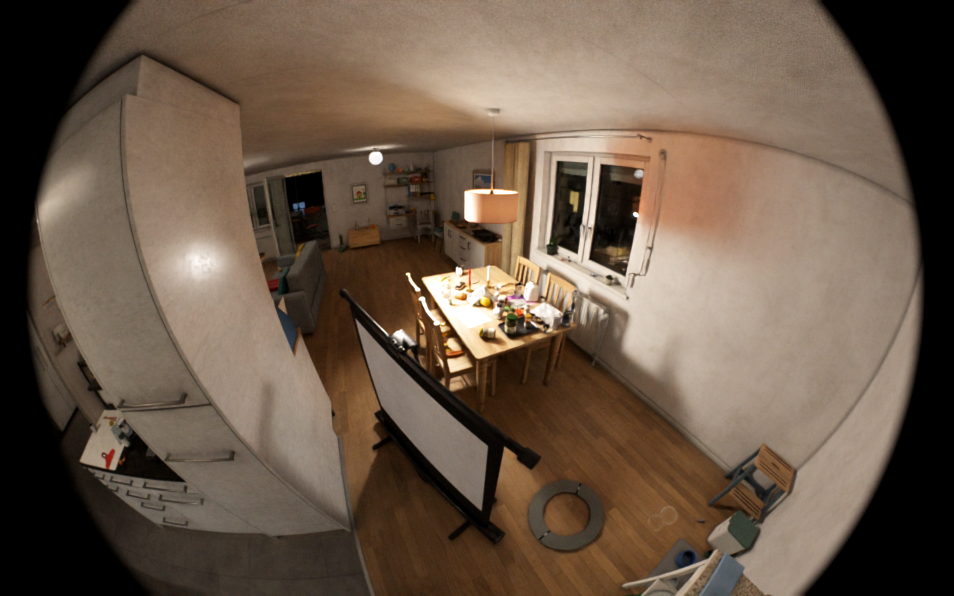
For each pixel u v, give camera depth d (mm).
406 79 971
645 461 1490
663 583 466
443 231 5516
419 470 1499
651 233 1806
